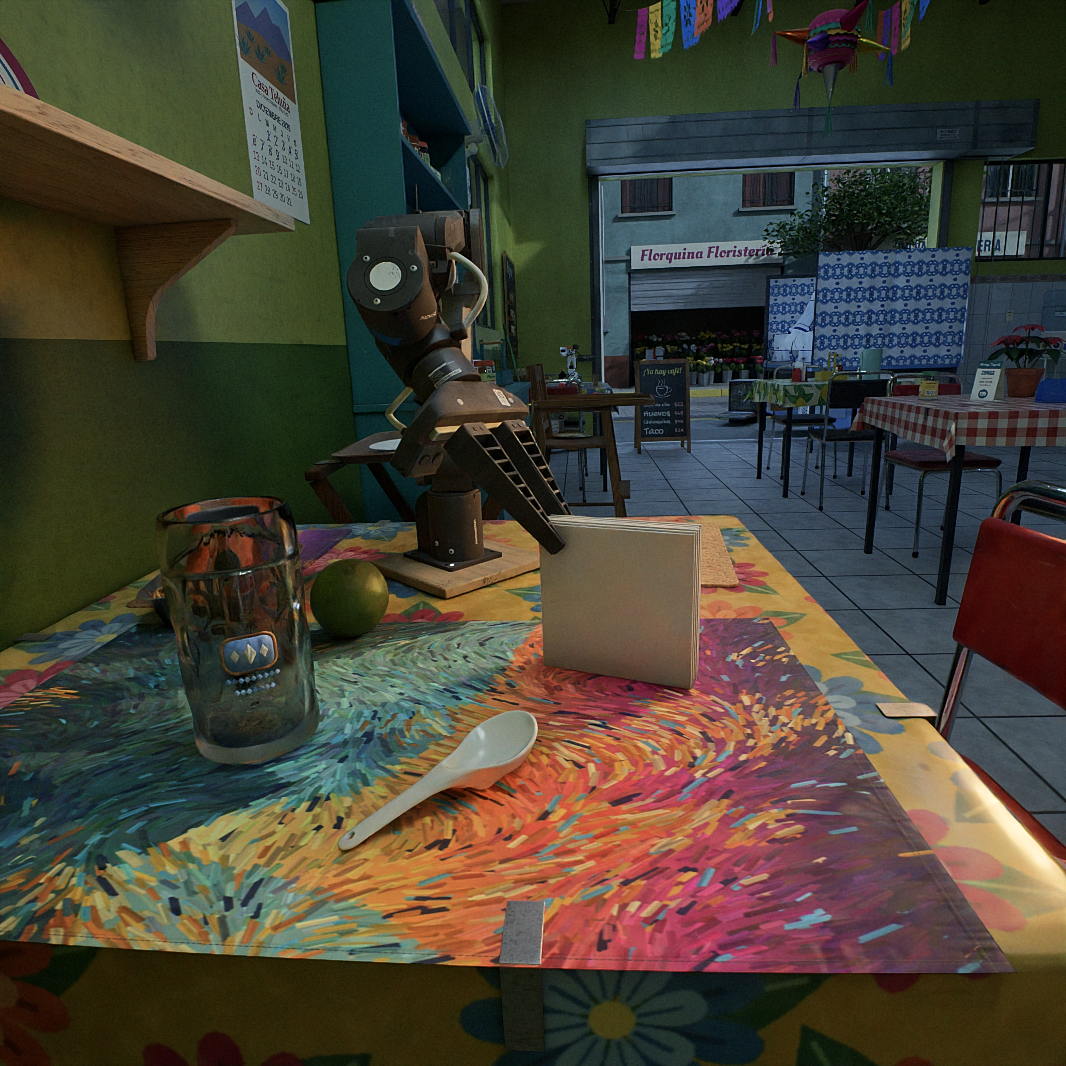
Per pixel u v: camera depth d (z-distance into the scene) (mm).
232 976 301
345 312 1886
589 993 288
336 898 321
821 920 296
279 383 1475
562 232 6768
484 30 5247
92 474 897
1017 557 765
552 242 6800
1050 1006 273
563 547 514
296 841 361
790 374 5285
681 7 4178
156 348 1040
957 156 6186
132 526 977
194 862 348
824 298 5892
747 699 489
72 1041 319
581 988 288
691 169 6451
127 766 435
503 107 6317
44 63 812
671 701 491
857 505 4206
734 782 396
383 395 1939
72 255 864
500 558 815
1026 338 2789
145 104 1014
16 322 774
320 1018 304
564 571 526
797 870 326
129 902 321
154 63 1036
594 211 6634
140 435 999
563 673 542
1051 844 725
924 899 304
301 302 1602
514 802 387
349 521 1421
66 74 850
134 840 365
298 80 1593
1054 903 297
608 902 313
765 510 4177
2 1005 316
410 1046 305
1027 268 6534
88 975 308
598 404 3202
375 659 581
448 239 574
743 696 494
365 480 2007
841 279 5830
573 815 374
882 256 5756
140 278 958
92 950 305
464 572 768
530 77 6422
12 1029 319
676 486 5013
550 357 7096
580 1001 289
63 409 846
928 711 460
